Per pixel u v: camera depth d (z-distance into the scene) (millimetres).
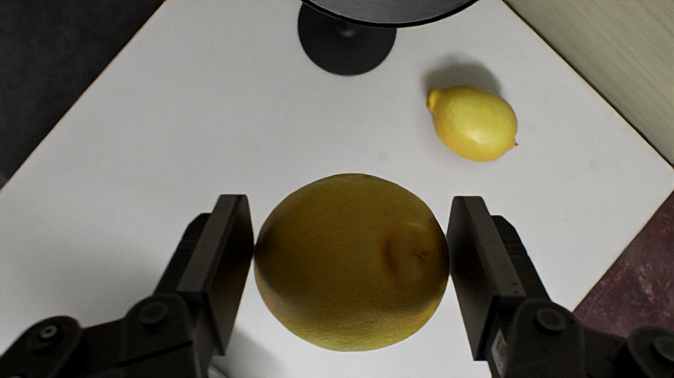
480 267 89
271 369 326
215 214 104
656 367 66
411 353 332
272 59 319
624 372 70
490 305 83
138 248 318
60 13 577
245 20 317
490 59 328
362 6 167
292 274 101
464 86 291
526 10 346
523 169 332
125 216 316
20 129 579
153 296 81
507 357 69
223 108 318
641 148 337
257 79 319
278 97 320
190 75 316
